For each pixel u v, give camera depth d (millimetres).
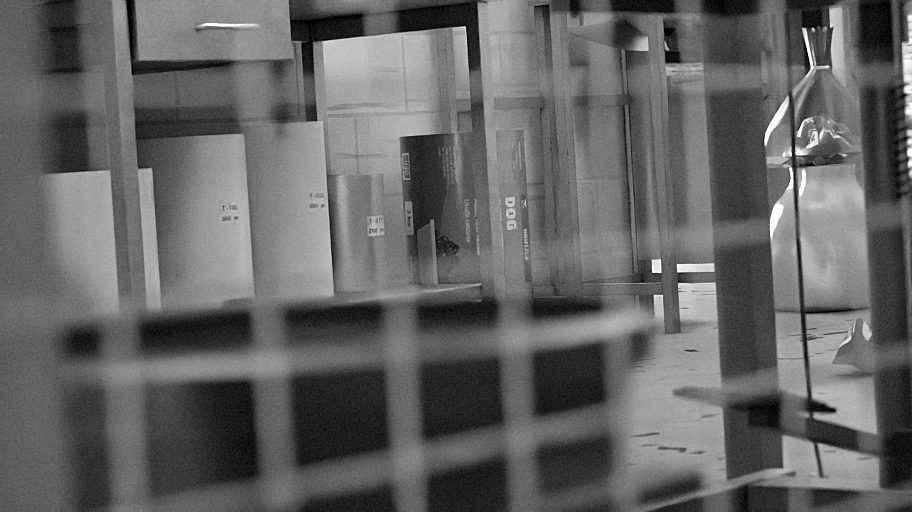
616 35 6215
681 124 6517
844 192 6437
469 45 5166
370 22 5347
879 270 2856
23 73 672
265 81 5438
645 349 928
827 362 5006
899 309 2851
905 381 2855
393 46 5802
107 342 1096
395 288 617
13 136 669
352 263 5201
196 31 4442
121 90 546
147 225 4581
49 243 678
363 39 5714
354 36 5379
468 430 849
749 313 3244
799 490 777
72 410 829
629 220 6593
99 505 840
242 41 4539
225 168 4807
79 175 4508
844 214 6410
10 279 667
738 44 3226
